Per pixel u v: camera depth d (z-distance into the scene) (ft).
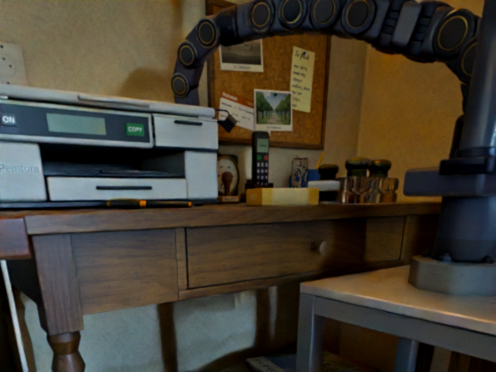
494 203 2.120
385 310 2.140
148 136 2.443
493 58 1.722
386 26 2.226
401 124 4.625
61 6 3.094
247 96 4.060
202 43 2.645
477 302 2.065
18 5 2.958
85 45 3.249
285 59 4.165
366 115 4.940
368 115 4.919
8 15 2.944
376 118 4.847
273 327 5.233
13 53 2.999
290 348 5.514
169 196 2.611
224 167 3.628
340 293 2.337
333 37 4.455
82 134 2.252
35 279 1.964
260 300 4.986
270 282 2.705
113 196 2.426
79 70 3.276
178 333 4.495
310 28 2.374
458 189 1.956
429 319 1.964
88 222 1.893
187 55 2.711
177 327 4.466
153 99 3.643
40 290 1.932
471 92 1.820
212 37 2.600
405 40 2.198
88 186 2.336
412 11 2.139
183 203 2.282
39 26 3.058
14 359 3.435
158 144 2.482
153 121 2.604
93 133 2.278
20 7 2.967
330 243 2.897
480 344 1.815
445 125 4.260
